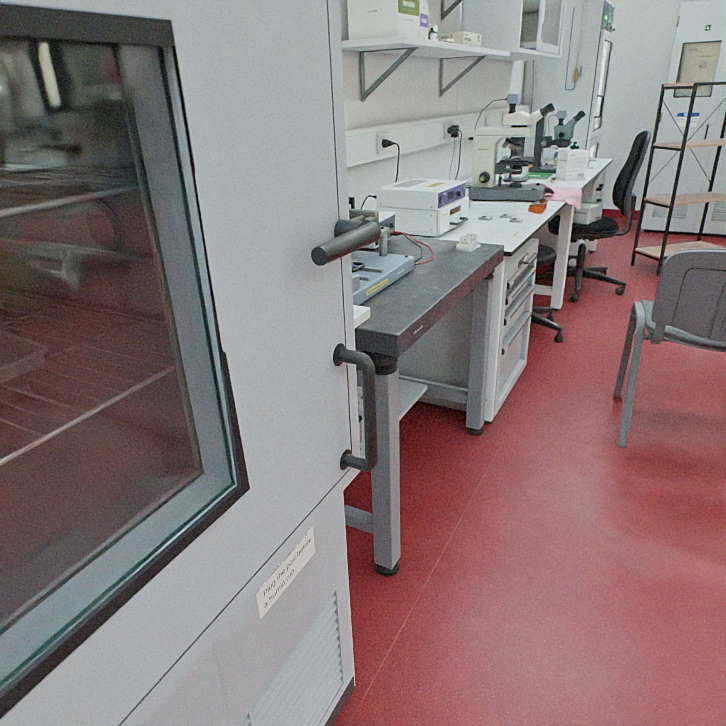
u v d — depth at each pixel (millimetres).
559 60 4305
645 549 1697
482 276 1803
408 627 1479
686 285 1809
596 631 1449
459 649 1416
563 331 3222
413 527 1818
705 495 1908
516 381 2694
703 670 1343
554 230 3624
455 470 2082
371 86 2304
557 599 1543
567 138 3656
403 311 1415
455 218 2315
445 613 1515
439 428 2344
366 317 1099
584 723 1241
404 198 2223
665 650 1393
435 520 1843
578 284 3663
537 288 3504
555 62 4323
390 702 1299
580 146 4469
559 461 2109
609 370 2764
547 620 1484
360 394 2099
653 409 2420
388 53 2458
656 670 1347
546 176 3563
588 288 3885
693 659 1369
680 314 1869
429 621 1494
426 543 1751
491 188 2904
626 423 2151
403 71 2644
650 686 1312
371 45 2009
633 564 1646
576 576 1613
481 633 1455
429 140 2867
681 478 1994
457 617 1502
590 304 3601
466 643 1430
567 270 3855
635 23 5115
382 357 1332
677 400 2481
